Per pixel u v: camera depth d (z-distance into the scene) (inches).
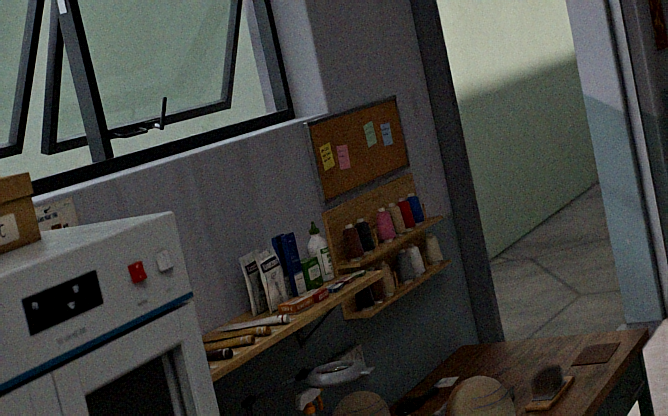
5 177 85.50
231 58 161.74
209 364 115.23
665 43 342.14
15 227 84.88
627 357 164.79
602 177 298.78
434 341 180.53
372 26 176.15
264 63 163.08
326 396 150.45
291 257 136.57
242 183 140.05
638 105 292.53
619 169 296.80
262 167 144.36
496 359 176.17
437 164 190.24
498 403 118.47
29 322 73.88
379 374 163.66
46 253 78.16
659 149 302.49
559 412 147.54
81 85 126.21
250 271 133.40
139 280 83.33
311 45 159.95
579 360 166.54
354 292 137.78
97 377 78.91
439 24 189.23
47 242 84.65
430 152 188.47
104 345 79.98
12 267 74.54
